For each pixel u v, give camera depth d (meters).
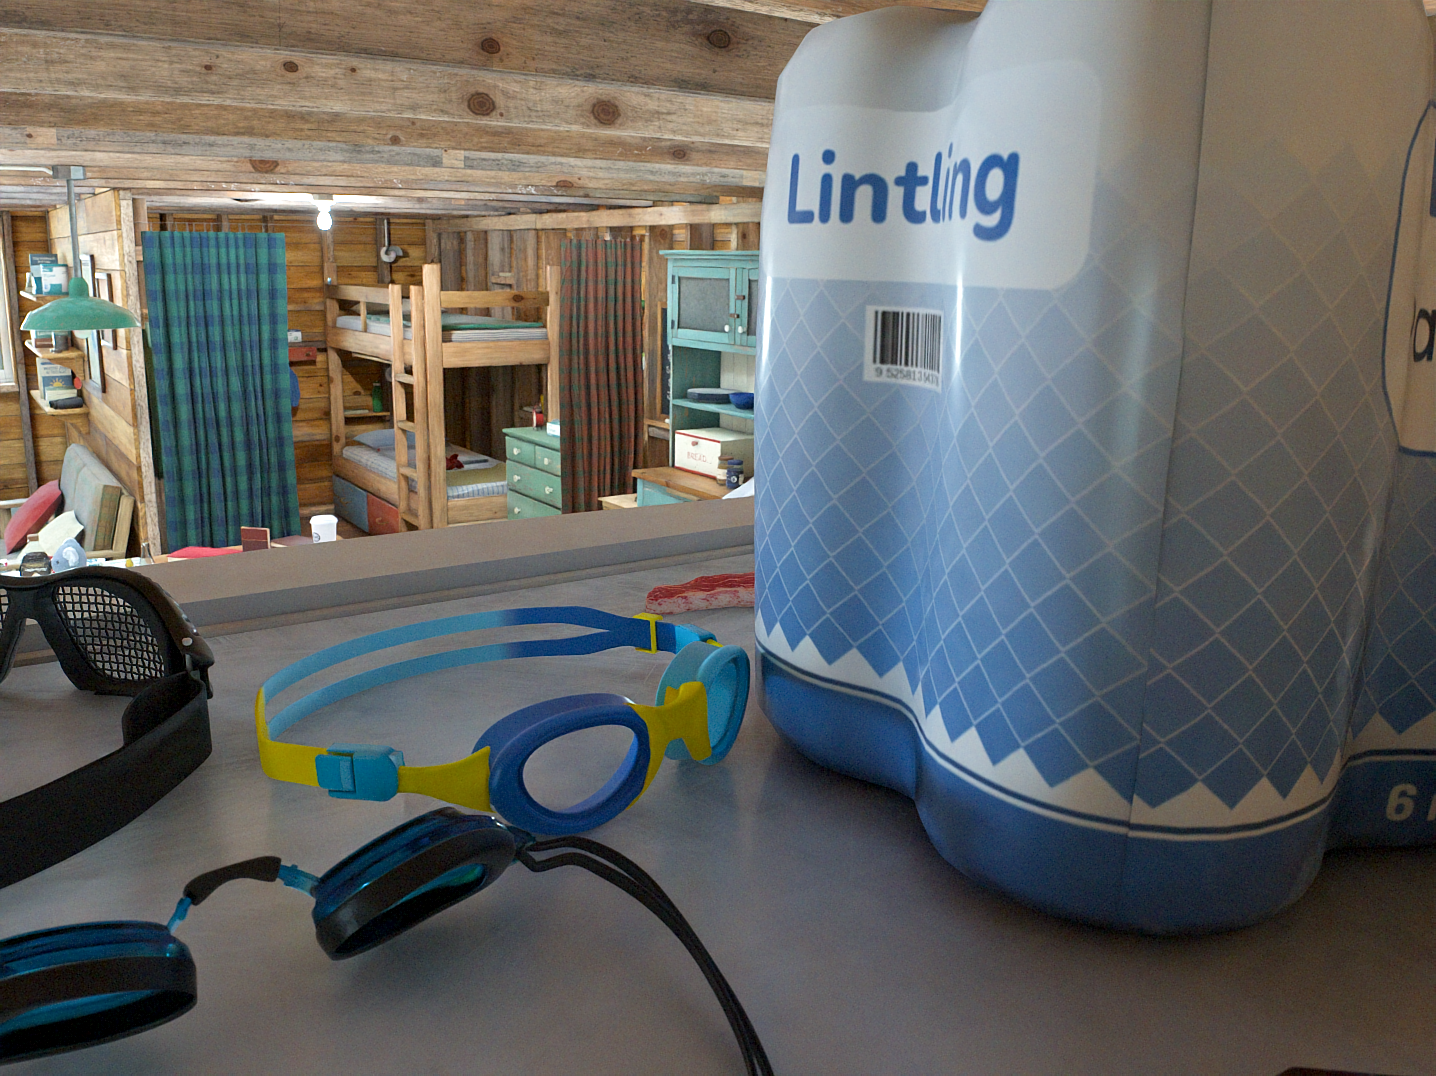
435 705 0.476
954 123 0.324
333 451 8.263
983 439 0.309
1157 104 0.262
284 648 0.540
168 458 4.899
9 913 0.314
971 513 0.317
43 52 1.845
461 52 1.645
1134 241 0.269
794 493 0.399
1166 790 0.294
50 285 5.969
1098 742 0.297
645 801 0.395
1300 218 0.259
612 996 0.289
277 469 5.192
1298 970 0.302
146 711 0.406
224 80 2.014
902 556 0.372
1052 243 0.281
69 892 0.327
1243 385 0.269
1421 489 0.325
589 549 0.684
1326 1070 0.210
